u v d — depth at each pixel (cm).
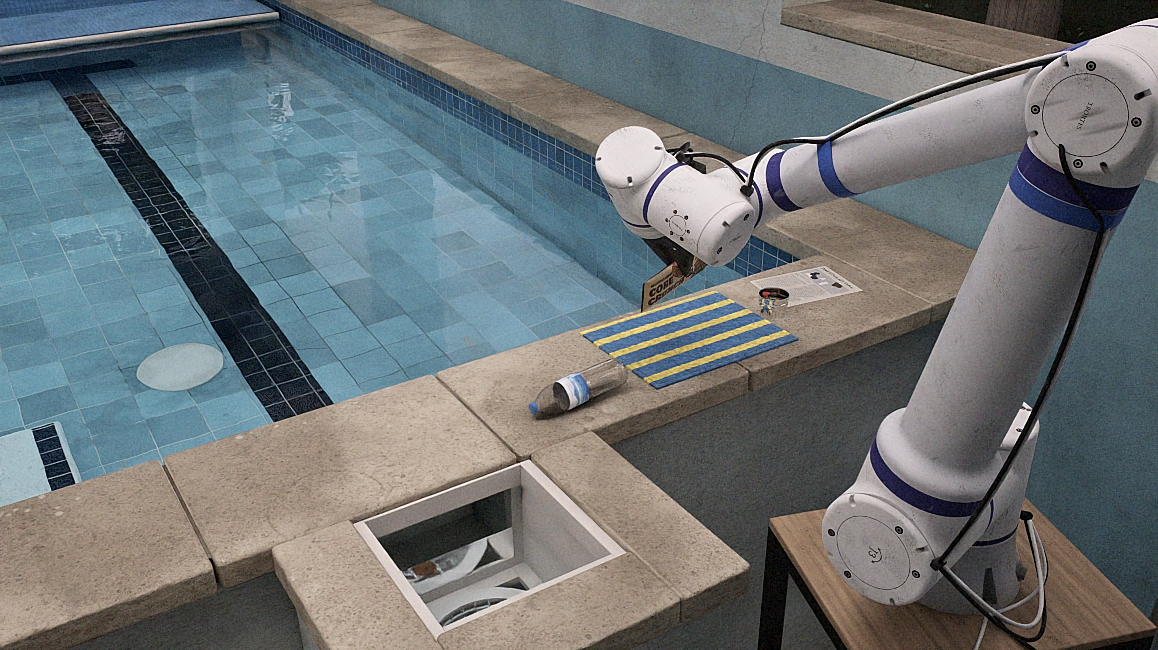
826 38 245.8
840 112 248.1
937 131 129.6
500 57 374.8
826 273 214.8
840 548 139.5
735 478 194.3
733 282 211.6
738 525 200.3
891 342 204.1
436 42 396.0
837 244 227.6
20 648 127.8
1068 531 223.8
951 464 127.0
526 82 345.2
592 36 327.8
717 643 144.3
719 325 194.7
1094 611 154.3
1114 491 211.7
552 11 343.7
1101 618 153.0
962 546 135.2
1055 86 101.2
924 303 202.6
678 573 135.9
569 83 343.6
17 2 493.5
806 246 229.1
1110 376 205.8
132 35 464.7
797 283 210.8
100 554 140.3
